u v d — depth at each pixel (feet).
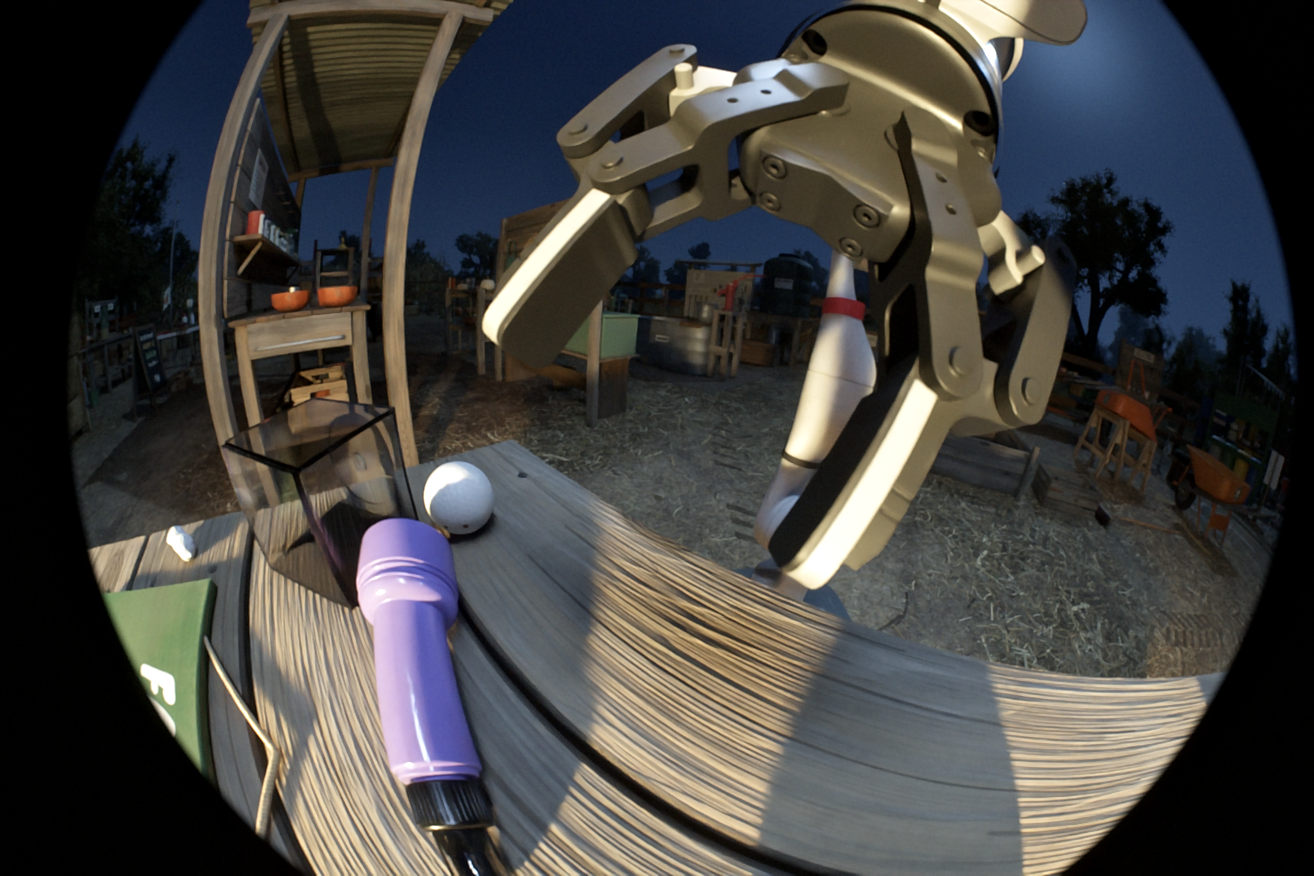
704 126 0.194
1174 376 19.399
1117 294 27.745
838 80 0.185
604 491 5.154
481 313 10.305
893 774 0.177
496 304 0.200
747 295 22.342
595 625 0.425
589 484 5.292
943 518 4.689
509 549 0.548
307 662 0.174
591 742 0.247
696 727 0.281
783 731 0.271
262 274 2.937
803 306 18.449
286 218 4.038
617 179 0.208
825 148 0.201
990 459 5.515
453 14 2.405
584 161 0.237
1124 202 22.277
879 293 0.244
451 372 10.679
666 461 6.383
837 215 0.223
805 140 0.204
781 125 0.210
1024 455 4.996
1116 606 1.531
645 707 0.304
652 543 0.632
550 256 0.203
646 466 6.111
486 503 0.552
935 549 3.922
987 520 4.468
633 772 0.215
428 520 0.562
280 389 6.373
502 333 0.197
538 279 0.200
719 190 0.261
